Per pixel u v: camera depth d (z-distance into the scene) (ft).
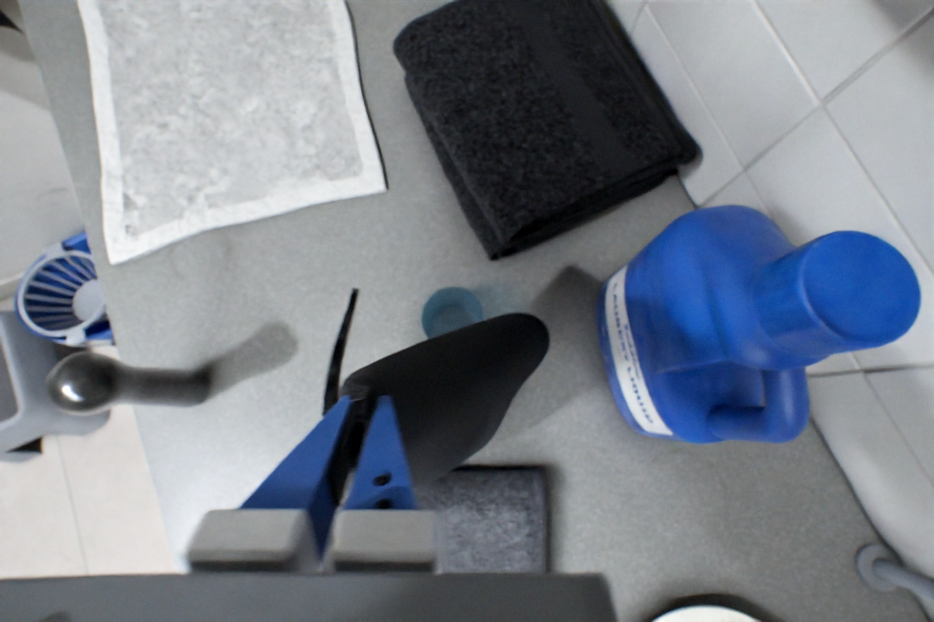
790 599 1.508
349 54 1.880
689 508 1.560
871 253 0.760
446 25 1.553
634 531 1.543
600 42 1.548
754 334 0.891
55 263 3.906
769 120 1.346
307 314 1.679
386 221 1.754
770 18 1.223
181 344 1.652
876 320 0.737
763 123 1.370
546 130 1.482
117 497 4.298
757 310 0.854
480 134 1.472
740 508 1.562
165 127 1.806
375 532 0.328
